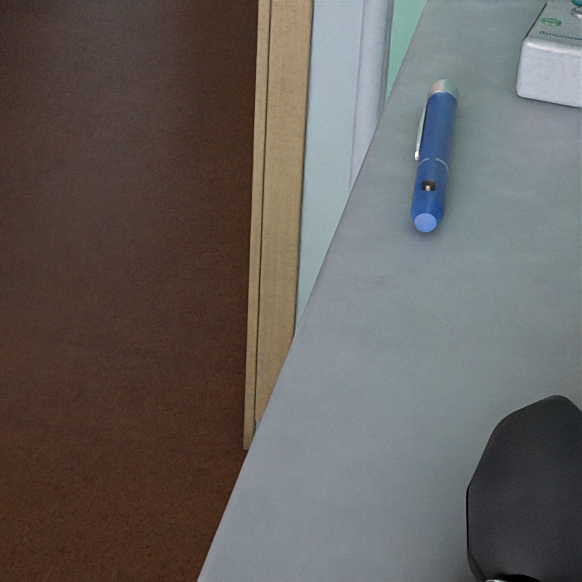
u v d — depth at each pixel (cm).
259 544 41.5
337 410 47.2
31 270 217.8
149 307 210.3
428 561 41.2
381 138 64.8
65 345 201.1
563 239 57.5
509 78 71.2
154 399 191.1
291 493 43.5
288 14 149.2
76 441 182.8
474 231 57.8
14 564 163.2
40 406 188.8
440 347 50.6
